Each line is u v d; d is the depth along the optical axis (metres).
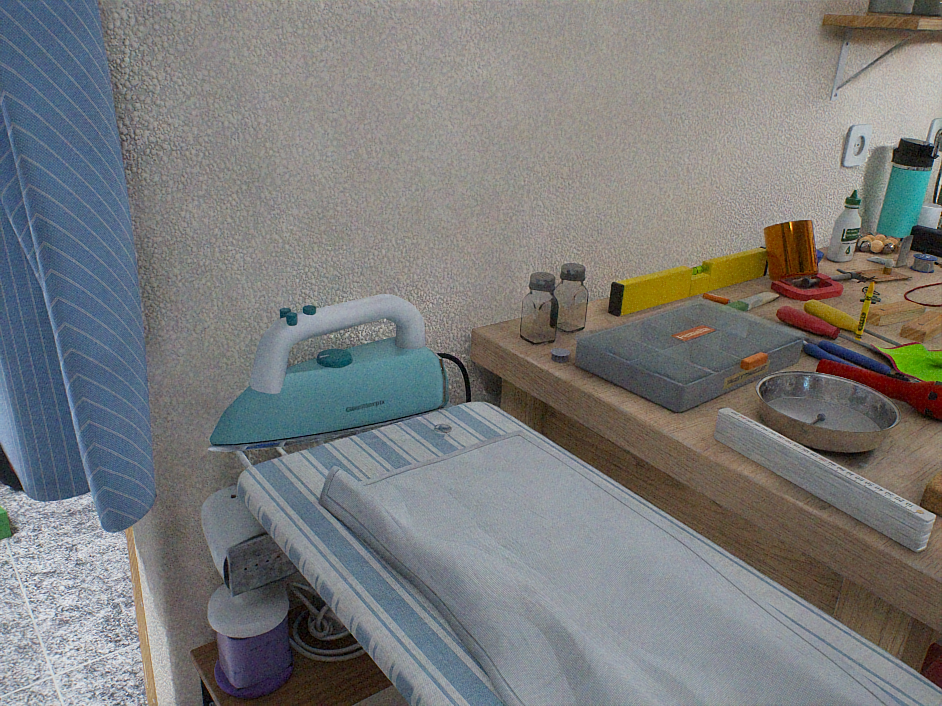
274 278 0.961
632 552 0.696
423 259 1.083
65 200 0.567
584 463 0.865
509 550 0.714
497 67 1.047
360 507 0.725
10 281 0.710
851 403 0.941
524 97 1.090
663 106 1.258
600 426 0.978
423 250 1.078
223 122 0.861
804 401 0.955
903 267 1.551
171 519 0.991
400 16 0.941
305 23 0.877
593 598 0.659
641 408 0.945
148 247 0.860
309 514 0.756
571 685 0.558
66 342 0.595
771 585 0.692
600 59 1.147
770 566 0.888
